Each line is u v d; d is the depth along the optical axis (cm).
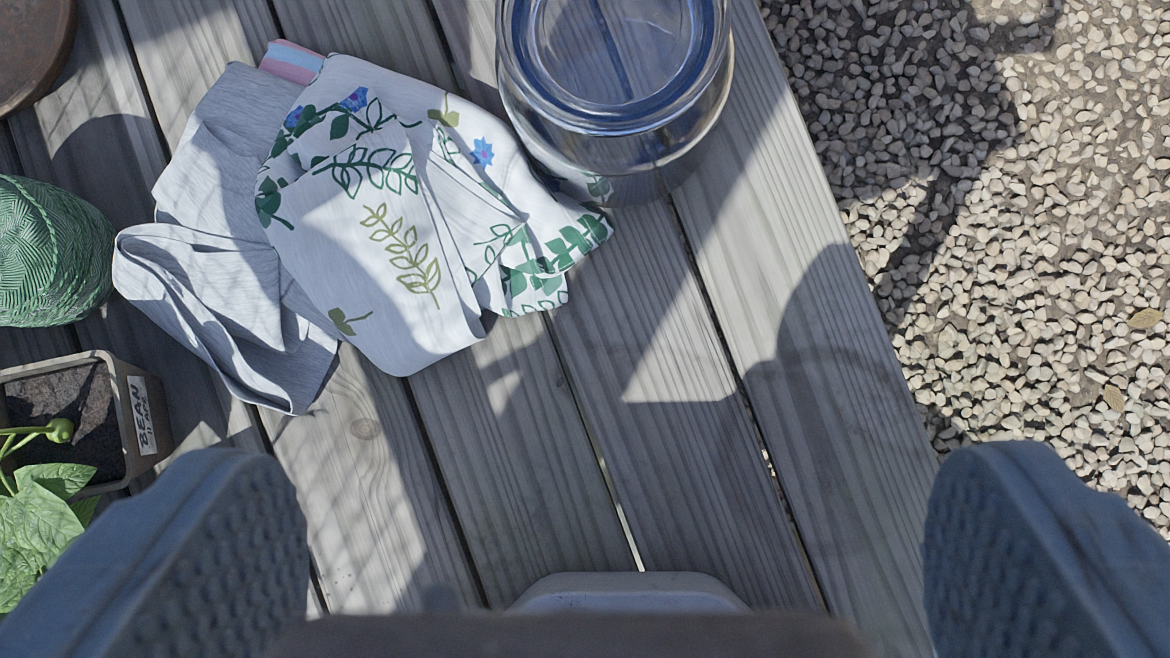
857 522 47.4
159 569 9.1
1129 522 9.1
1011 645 9.7
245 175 45.7
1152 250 125.4
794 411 47.8
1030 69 127.1
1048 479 9.8
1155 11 126.6
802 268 48.1
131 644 8.5
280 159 44.3
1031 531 9.2
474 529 48.5
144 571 9.1
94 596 8.6
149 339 50.0
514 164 46.3
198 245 46.8
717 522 47.8
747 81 48.7
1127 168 126.0
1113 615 8.0
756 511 47.7
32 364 43.6
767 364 48.0
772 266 48.2
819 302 48.0
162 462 49.6
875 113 127.7
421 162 46.2
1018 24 127.5
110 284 49.0
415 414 49.6
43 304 44.6
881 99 128.2
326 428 49.2
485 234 46.6
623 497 48.2
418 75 49.7
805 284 48.1
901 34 128.7
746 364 48.1
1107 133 125.4
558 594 43.6
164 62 50.6
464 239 46.6
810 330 48.0
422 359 46.9
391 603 48.6
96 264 47.1
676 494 48.0
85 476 38.8
